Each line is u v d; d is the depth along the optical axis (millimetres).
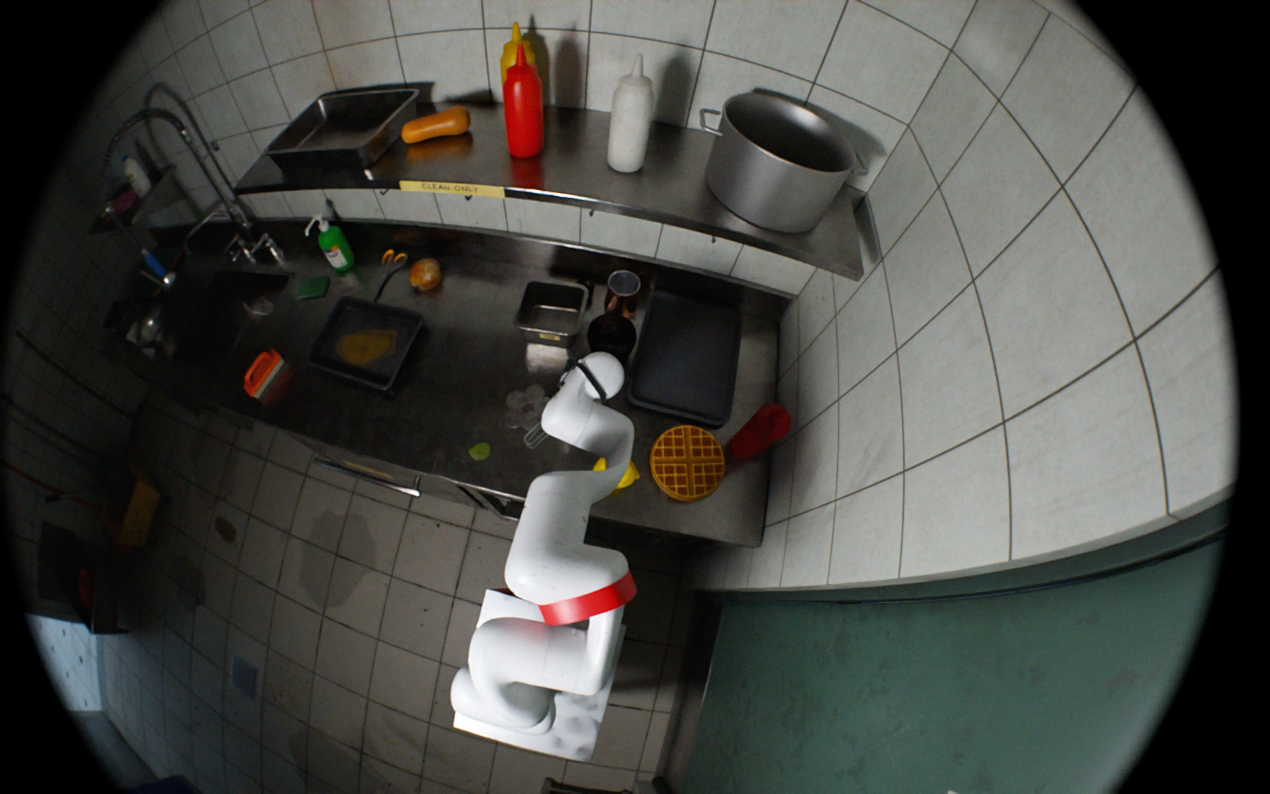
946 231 490
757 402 1144
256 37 468
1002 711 296
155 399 1820
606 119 727
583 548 513
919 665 491
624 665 1670
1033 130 267
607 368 695
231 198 1013
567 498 554
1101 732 133
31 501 668
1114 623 186
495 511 1576
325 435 1014
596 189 648
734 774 922
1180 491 109
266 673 1437
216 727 1234
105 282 1204
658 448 1039
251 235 1111
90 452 1253
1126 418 184
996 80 305
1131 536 178
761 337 1216
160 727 1084
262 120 724
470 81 690
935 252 521
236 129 731
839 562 663
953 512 420
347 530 1749
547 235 1123
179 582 1490
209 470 1739
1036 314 314
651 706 1613
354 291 1170
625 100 534
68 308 920
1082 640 224
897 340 619
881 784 434
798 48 517
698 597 1793
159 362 1026
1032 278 318
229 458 1780
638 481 1047
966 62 359
